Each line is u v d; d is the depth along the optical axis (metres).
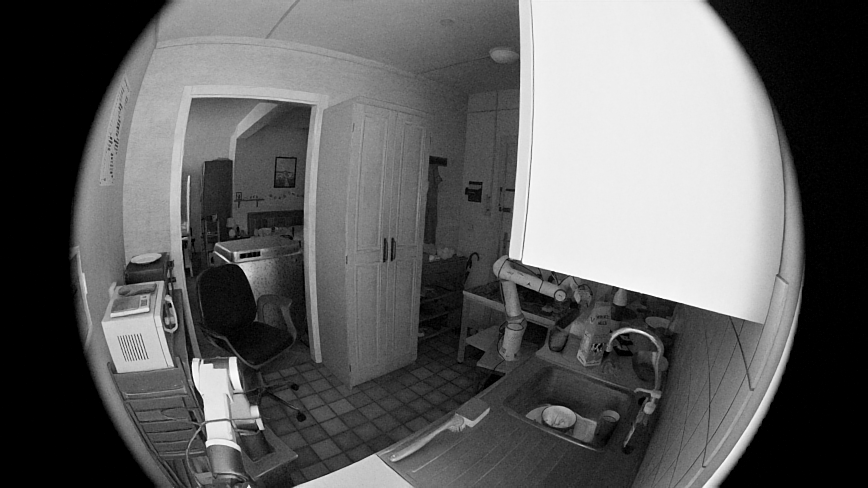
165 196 1.392
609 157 0.260
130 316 0.615
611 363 1.074
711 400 0.241
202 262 4.540
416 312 2.542
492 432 0.757
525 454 0.662
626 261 0.260
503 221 3.139
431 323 3.158
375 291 2.206
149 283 0.922
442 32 1.759
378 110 1.916
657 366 0.674
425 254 2.767
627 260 0.259
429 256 2.836
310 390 2.101
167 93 1.183
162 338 0.711
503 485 0.560
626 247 0.259
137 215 1.236
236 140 4.565
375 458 0.628
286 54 1.770
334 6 1.339
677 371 0.690
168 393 0.713
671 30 0.171
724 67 0.137
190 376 0.798
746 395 0.126
